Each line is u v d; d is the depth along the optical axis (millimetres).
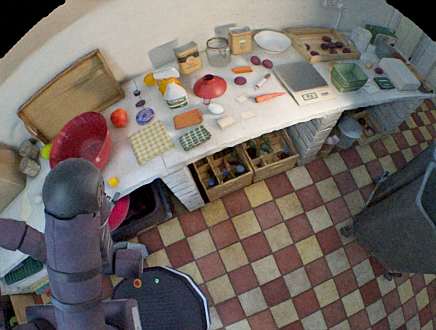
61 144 793
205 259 1608
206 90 856
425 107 1604
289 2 657
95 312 349
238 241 1608
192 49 758
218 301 1580
